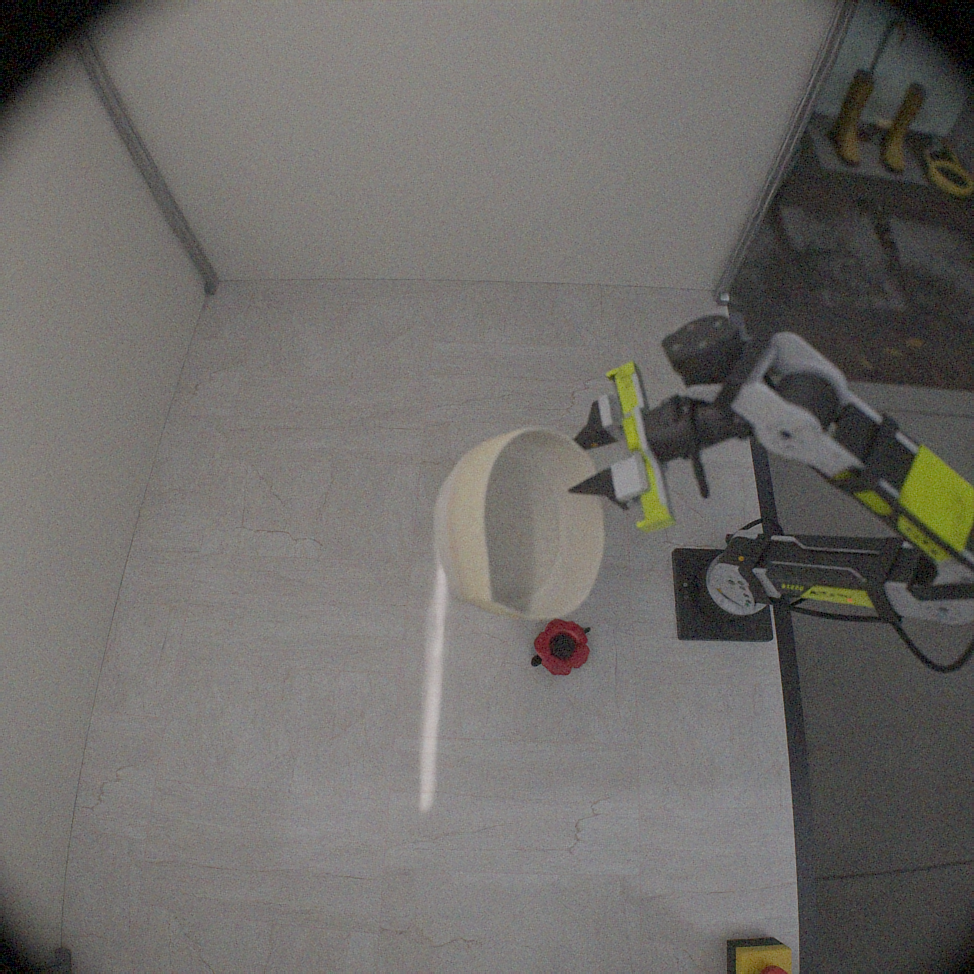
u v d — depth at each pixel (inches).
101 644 32.38
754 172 33.18
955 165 100.49
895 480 17.76
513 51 27.34
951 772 60.75
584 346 40.95
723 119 30.13
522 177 34.69
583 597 23.06
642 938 27.35
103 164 29.42
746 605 29.92
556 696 31.96
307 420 38.64
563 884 28.39
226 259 41.38
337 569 34.71
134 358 34.61
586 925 27.63
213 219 37.80
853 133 97.94
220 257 41.17
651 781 30.28
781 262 89.67
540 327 41.58
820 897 56.32
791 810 29.58
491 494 25.34
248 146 32.58
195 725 31.24
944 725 62.81
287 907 27.82
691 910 27.82
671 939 27.30
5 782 24.33
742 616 31.02
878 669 65.48
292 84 28.98
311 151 33.06
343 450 37.77
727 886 28.22
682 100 29.31
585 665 32.60
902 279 89.06
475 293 42.79
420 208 37.13
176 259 38.31
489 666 32.57
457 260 41.38
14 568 25.61
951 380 81.39
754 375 18.45
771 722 31.36
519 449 25.00
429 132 31.92
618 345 40.99
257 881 28.27
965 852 57.24
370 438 38.11
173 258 37.93
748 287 87.26
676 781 30.26
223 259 41.37
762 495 36.71
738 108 29.40
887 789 60.34
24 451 26.03
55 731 28.23
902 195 97.51
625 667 32.55
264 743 30.94
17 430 25.48
